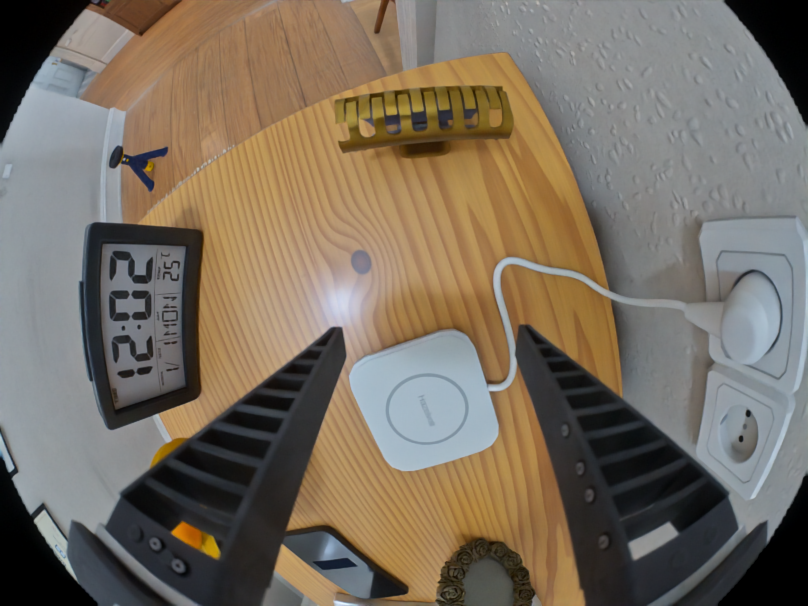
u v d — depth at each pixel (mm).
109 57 811
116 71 910
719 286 84
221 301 189
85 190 750
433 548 211
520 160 170
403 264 181
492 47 213
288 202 179
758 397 52
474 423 181
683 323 129
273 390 73
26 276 338
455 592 144
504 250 178
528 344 92
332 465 201
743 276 68
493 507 202
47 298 489
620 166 146
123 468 669
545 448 193
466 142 171
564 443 58
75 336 649
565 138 194
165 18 846
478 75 163
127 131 994
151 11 642
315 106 171
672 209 113
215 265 187
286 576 232
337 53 937
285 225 181
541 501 200
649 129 103
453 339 175
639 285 171
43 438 255
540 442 193
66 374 537
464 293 182
